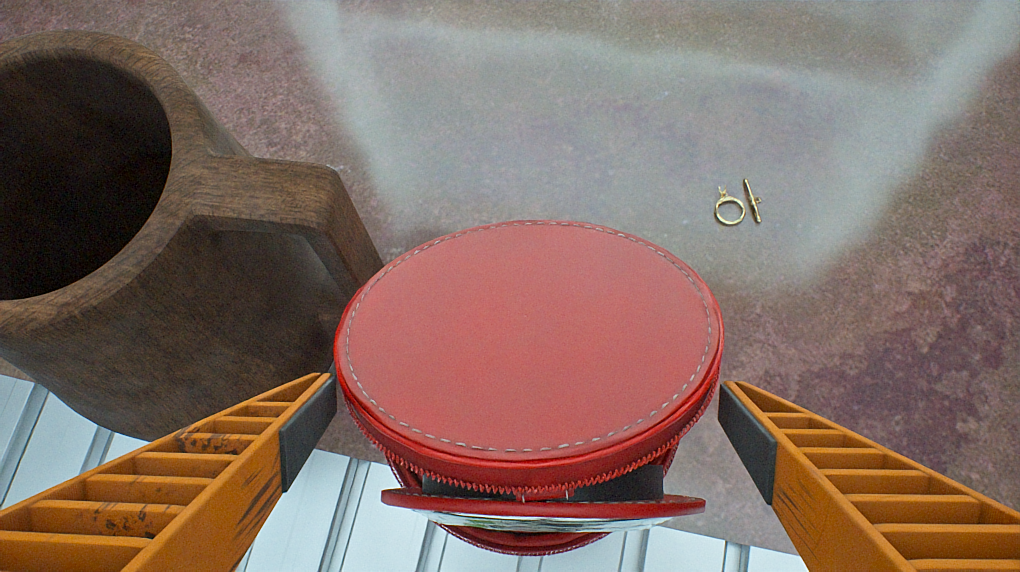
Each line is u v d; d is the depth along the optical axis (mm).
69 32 251
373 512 357
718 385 364
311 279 307
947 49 423
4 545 96
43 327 216
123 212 347
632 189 407
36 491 374
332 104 444
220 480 116
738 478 347
